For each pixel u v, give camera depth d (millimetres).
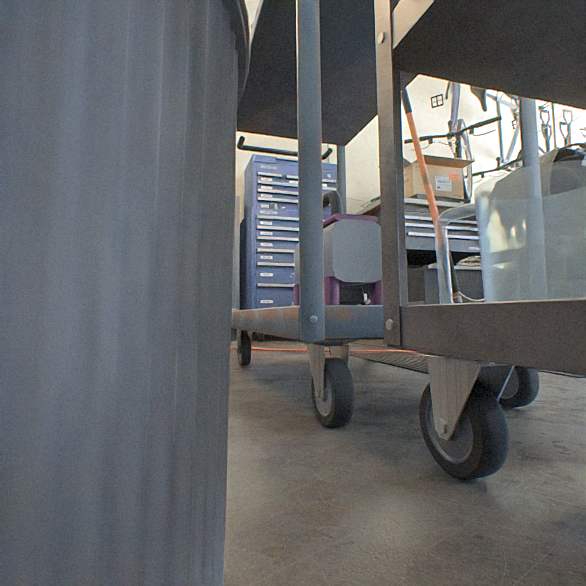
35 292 63
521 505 325
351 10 803
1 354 59
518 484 364
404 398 738
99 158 74
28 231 63
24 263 63
